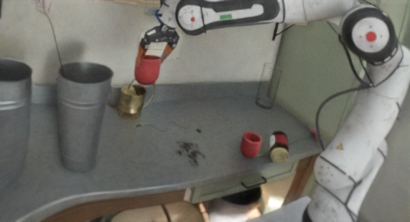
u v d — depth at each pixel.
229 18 0.621
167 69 1.387
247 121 1.379
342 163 0.523
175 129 1.181
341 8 0.585
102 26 1.185
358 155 0.528
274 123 1.415
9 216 0.641
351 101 1.297
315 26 1.537
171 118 1.259
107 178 0.799
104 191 0.736
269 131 1.327
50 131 0.937
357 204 0.573
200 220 1.313
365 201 1.729
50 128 0.955
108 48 1.217
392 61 0.536
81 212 0.750
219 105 1.482
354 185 0.559
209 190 0.979
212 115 1.364
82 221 0.758
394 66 0.533
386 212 1.637
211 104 1.473
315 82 1.488
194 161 1.000
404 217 1.577
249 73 1.679
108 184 0.772
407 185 1.554
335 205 0.573
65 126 0.753
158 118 1.236
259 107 1.561
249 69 1.672
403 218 1.581
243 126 1.324
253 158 1.090
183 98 1.448
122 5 1.209
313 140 1.312
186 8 0.638
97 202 0.770
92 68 0.882
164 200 0.902
